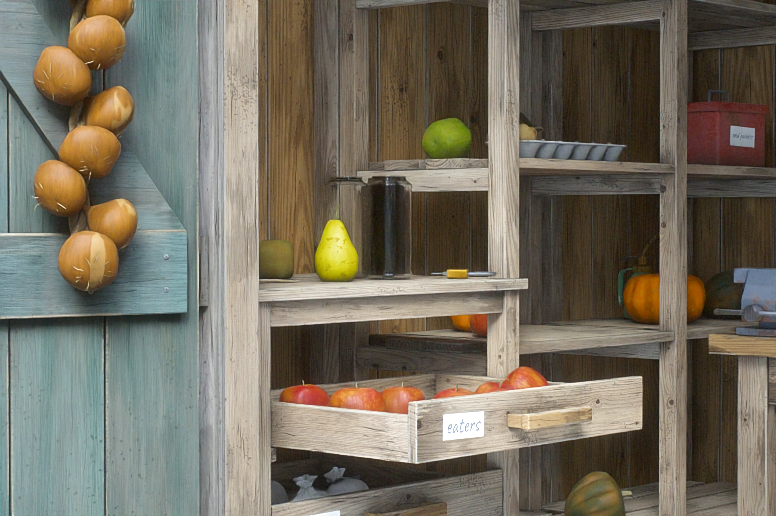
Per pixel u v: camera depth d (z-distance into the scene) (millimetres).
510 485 2900
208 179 2286
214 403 2286
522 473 3616
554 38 3714
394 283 2688
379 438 2365
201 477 2303
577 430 2581
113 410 2175
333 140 3244
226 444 2303
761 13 3623
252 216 2332
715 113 3621
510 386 2572
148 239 2177
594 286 3937
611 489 3342
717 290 3738
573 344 3128
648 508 3648
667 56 3369
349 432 2401
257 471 2344
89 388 2157
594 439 3944
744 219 4024
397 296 2697
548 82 3716
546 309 3728
